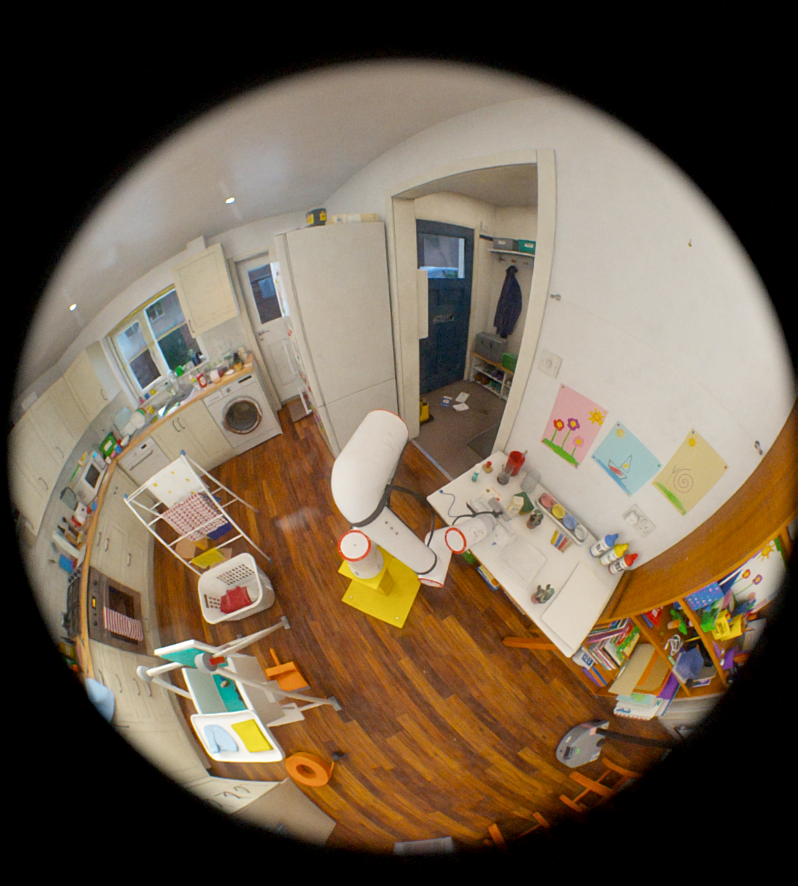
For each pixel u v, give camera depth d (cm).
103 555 53.8
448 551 64.8
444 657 99.7
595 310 43.6
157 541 138.4
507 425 100.9
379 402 180.8
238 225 99.6
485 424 235.1
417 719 71.0
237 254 125.1
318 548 151.6
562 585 64.2
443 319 221.1
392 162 51.7
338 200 104.3
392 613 120.0
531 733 49.8
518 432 98.6
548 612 57.9
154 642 62.5
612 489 63.2
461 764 41.9
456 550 59.6
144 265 50.9
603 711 40.5
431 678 90.6
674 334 24.2
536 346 69.2
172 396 161.6
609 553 61.8
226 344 180.6
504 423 102.1
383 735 62.4
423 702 79.4
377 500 43.0
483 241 165.9
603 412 57.6
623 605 45.5
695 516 29.9
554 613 57.1
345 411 167.3
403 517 167.9
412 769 41.7
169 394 158.0
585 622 51.4
